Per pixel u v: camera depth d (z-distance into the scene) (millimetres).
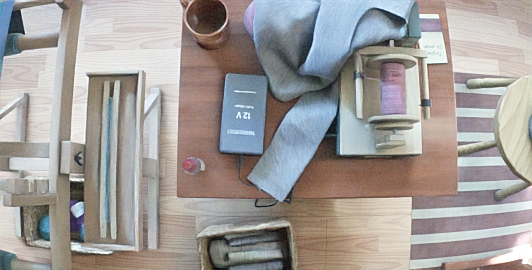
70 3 769
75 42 813
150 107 1347
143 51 1519
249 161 850
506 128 1058
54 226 737
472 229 1447
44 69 1518
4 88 1514
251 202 1468
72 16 786
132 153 816
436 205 1457
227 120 828
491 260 1390
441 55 863
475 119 1483
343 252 1449
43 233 1365
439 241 1445
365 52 721
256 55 869
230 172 849
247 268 1296
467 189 1460
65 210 776
